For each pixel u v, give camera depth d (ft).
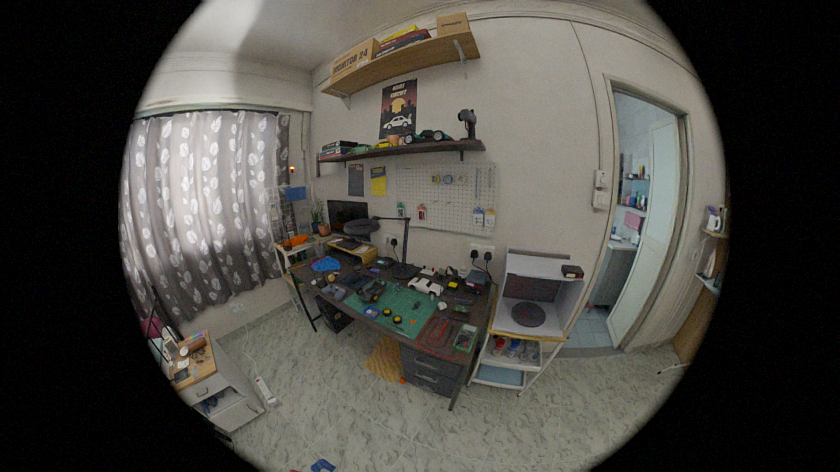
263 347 2.713
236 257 3.004
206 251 2.105
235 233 2.994
